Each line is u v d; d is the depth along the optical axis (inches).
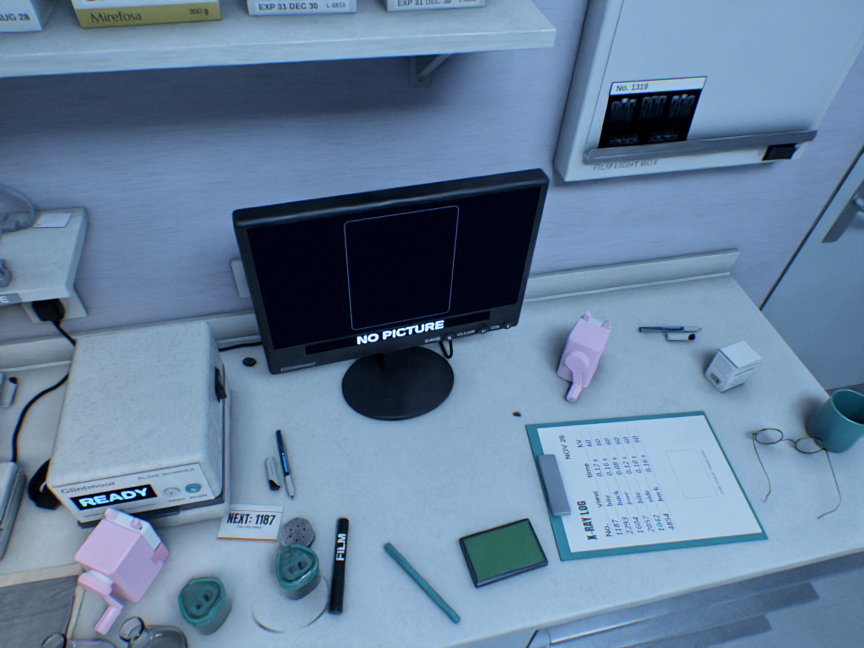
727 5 31.73
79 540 33.64
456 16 25.26
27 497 35.18
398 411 39.90
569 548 34.51
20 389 40.24
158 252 37.68
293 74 31.54
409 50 24.09
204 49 22.34
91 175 33.07
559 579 33.41
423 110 34.70
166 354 34.09
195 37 22.71
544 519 35.75
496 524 35.40
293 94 32.31
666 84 34.35
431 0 25.34
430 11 25.50
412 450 38.48
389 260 32.85
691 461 38.73
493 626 31.61
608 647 43.24
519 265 36.23
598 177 38.39
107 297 39.33
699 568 34.19
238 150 33.93
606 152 36.07
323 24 24.07
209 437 31.46
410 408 40.09
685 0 31.01
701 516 36.19
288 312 33.43
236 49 22.60
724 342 46.10
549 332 45.96
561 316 47.17
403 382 41.23
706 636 51.44
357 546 34.14
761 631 51.96
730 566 34.35
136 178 33.78
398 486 36.75
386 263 32.94
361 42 23.44
